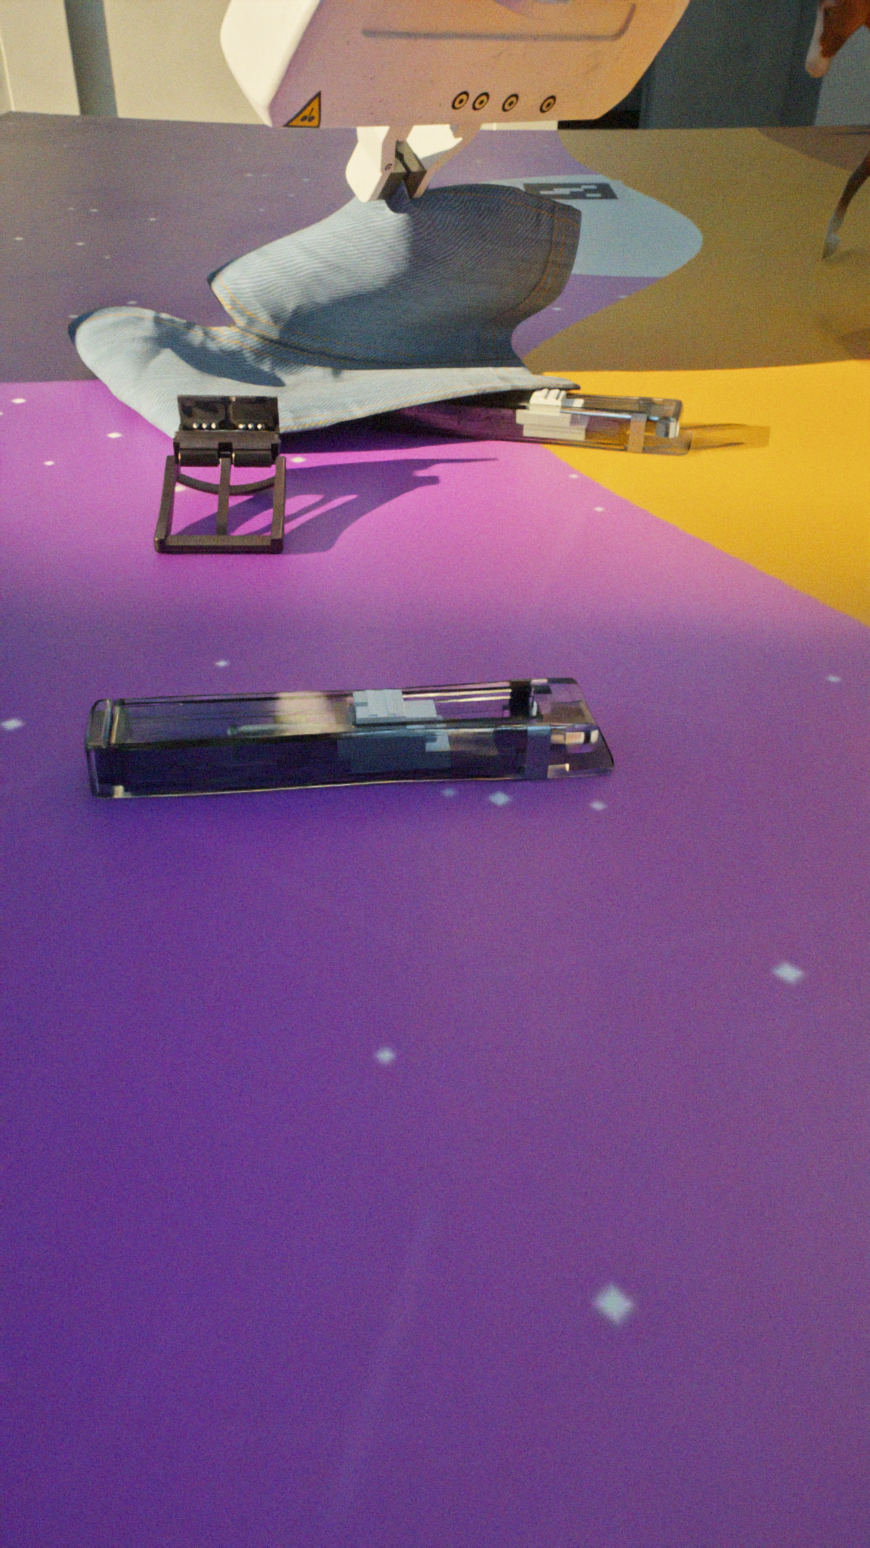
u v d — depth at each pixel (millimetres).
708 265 882
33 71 2285
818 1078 270
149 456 572
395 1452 205
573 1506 199
